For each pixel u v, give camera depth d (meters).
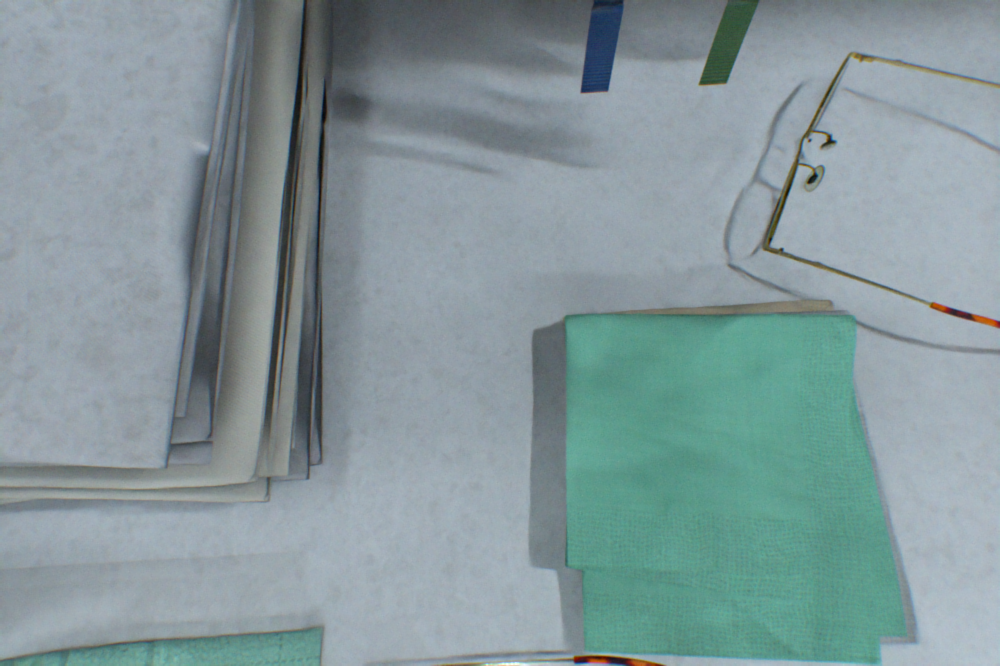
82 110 0.244
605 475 0.301
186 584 0.307
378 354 0.342
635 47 0.406
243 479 0.244
